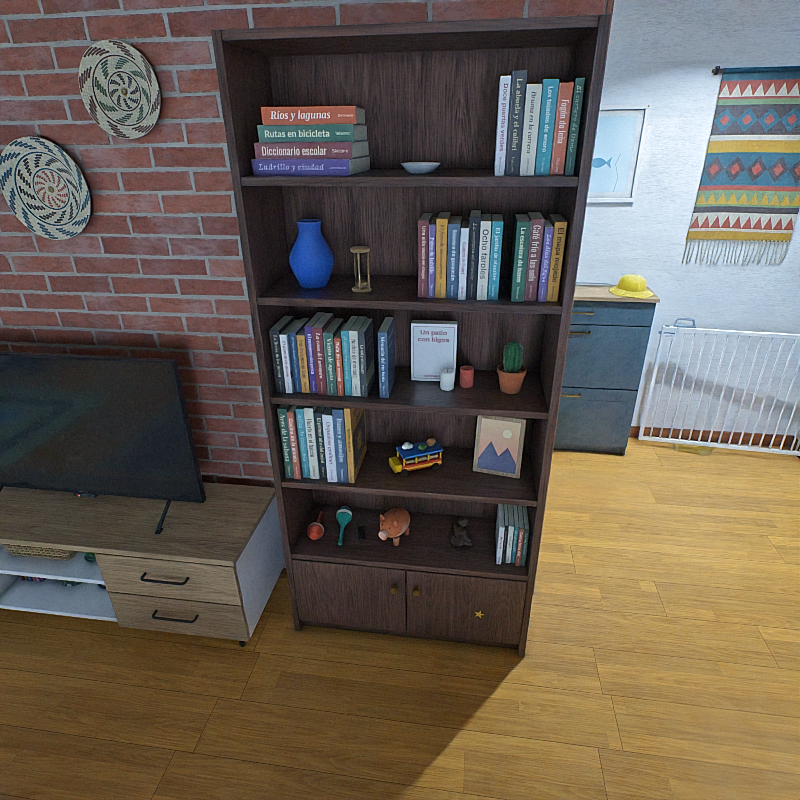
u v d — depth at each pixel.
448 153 1.575
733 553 2.508
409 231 1.689
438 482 1.812
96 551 1.869
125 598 1.959
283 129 1.368
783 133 2.624
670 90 2.623
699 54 2.545
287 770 1.676
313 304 1.525
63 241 1.897
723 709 1.836
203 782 1.648
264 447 2.172
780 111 2.588
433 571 1.907
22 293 2.016
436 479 1.828
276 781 1.648
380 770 1.673
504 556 1.907
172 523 1.975
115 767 1.689
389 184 1.354
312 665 2.005
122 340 2.044
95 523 1.980
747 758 1.693
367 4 1.462
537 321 1.759
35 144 1.725
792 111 2.581
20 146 1.732
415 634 2.100
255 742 1.754
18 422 1.930
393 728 1.790
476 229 1.412
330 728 1.793
